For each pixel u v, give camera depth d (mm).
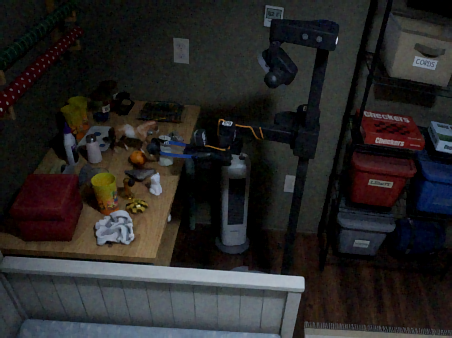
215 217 2569
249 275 1364
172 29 1729
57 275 1247
